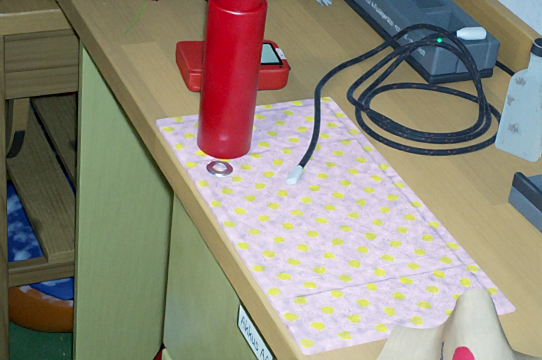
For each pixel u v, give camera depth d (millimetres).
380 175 1210
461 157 1263
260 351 1094
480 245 1136
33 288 2118
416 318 1030
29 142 2176
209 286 1202
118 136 1688
